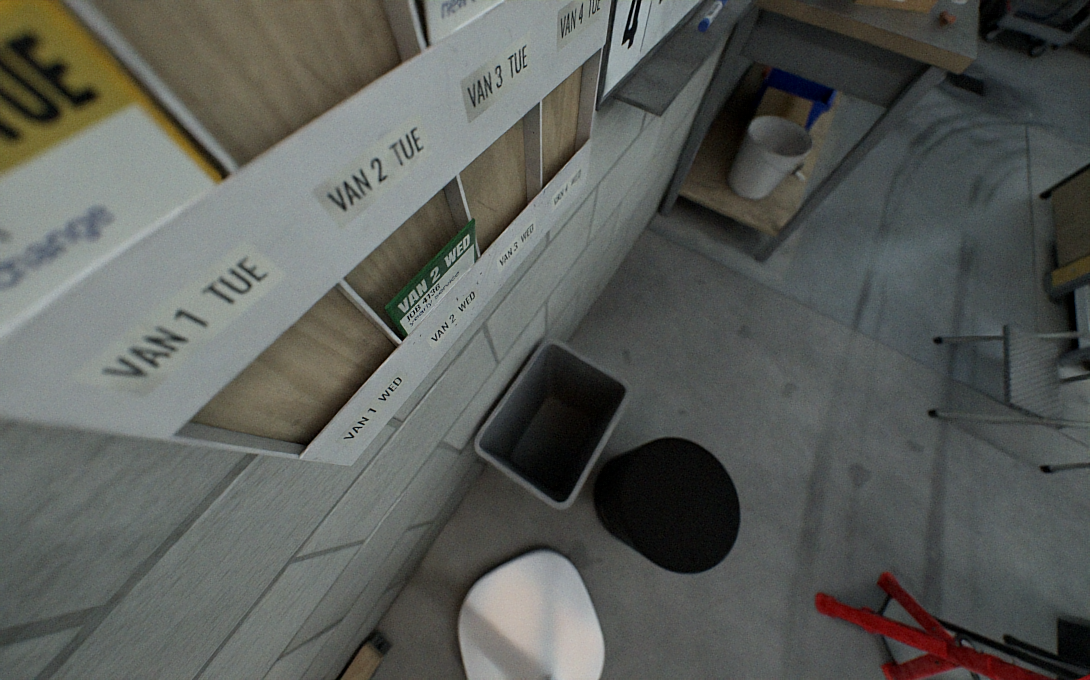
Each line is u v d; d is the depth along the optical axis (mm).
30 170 97
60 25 87
